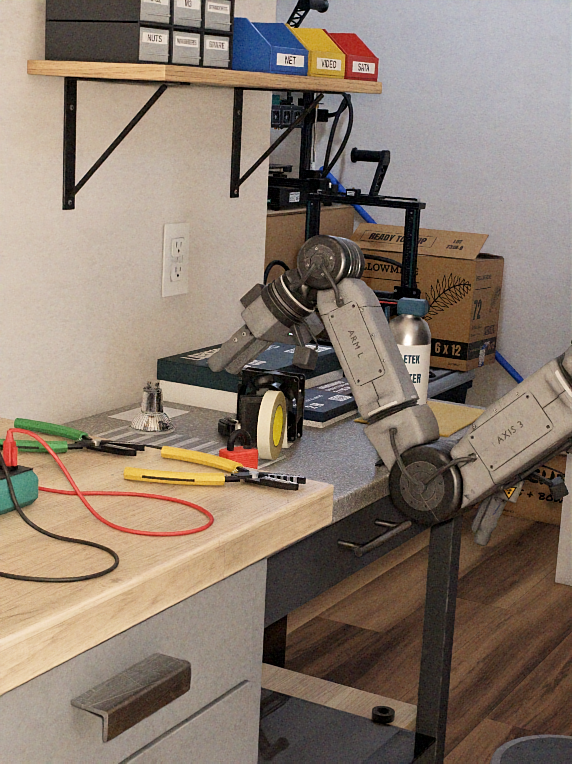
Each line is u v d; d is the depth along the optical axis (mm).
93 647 1017
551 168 4268
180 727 1147
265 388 1873
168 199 2108
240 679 1226
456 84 4380
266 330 1758
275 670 2394
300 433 1908
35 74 1777
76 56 1753
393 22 4455
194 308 2217
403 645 3098
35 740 970
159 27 1770
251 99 2278
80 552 1038
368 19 4497
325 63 2036
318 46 2107
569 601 3428
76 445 1319
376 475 1740
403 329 1886
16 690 943
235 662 1213
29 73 1780
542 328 4363
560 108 4224
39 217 1847
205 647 1162
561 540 3536
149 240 2079
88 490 1199
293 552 1646
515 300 4394
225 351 1799
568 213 4263
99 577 987
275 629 2743
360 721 2213
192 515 1142
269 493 1217
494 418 1607
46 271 1876
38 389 1898
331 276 1708
